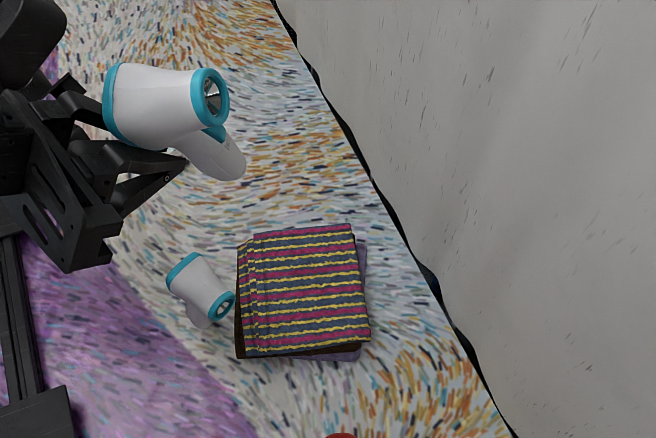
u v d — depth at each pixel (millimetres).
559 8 413
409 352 736
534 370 593
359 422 690
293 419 690
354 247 766
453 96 574
